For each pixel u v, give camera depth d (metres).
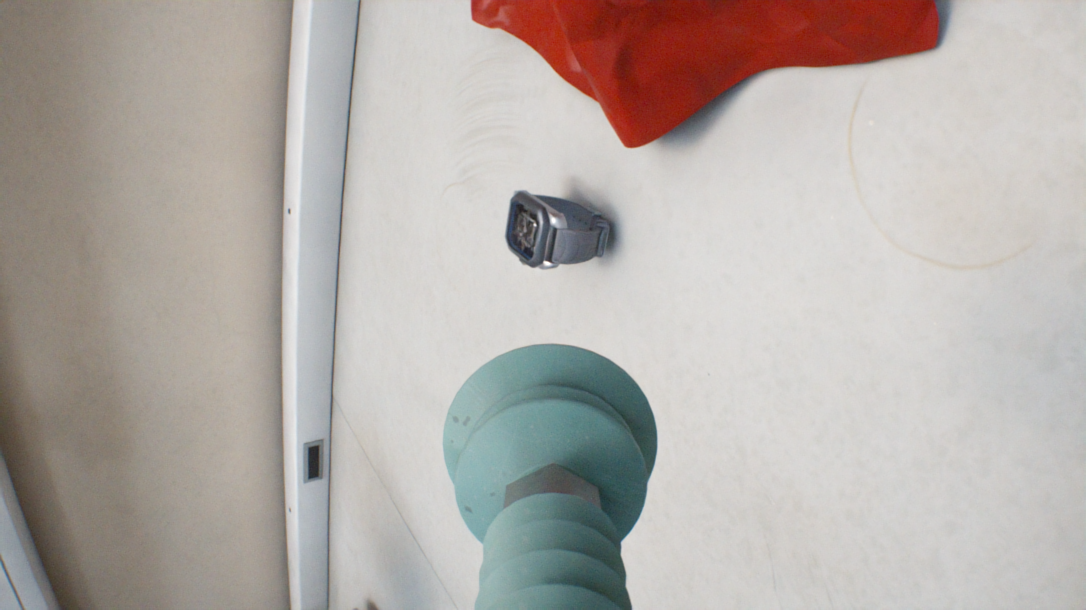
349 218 0.592
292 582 0.866
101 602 0.735
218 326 0.648
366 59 0.519
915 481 0.213
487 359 0.430
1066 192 0.165
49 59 0.450
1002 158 0.178
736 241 0.261
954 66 0.184
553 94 0.339
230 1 0.505
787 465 0.255
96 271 0.552
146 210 0.552
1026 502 0.183
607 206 0.319
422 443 0.533
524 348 0.104
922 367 0.207
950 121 0.188
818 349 0.238
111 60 0.477
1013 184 0.176
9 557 0.568
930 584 0.211
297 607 0.873
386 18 0.481
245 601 0.873
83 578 0.703
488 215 0.404
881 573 0.226
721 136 0.259
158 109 0.516
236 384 0.694
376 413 0.607
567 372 0.103
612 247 0.320
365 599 0.739
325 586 0.866
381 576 0.675
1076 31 0.155
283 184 0.612
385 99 0.499
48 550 0.658
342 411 0.688
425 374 0.508
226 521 0.782
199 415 0.687
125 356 0.607
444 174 0.441
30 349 0.549
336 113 0.552
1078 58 0.156
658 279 0.299
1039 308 0.175
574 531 0.073
